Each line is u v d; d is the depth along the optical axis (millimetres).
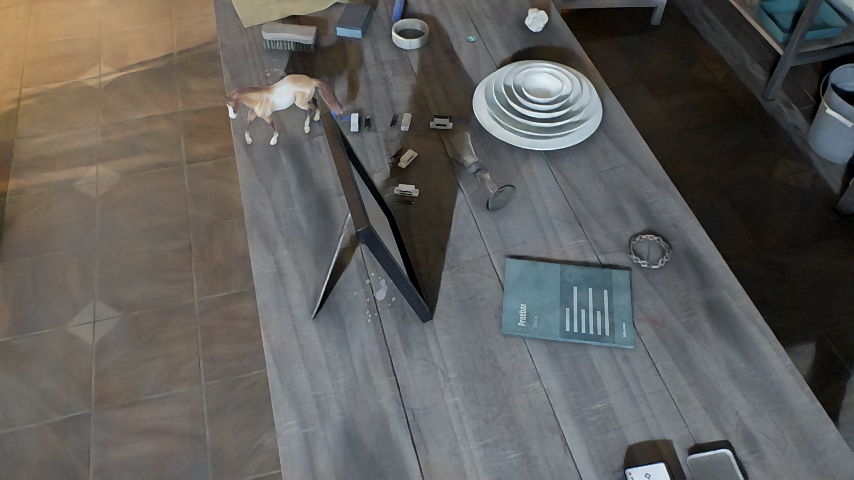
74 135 2515
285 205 1300
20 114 2584
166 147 2478
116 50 2823
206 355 1964
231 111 1281
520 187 1330
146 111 2595
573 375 1085
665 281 1195
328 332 1131
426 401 1057
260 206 1298
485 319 1147
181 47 2836
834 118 2331
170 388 1901
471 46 1600
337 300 1169
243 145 1398
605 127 1433
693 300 1171
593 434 1025
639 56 2808
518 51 1589
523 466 995
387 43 1606
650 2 2818
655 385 1075
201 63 2773
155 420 1844
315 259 1222
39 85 2688
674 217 1284
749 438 1022
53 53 2810
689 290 1184
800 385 1075
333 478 984
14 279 2123
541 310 1148
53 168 2413
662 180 1342
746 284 2119
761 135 2526
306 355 1105
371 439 1020
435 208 1296
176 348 1977
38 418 1846
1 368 1937
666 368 1092
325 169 1357
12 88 2675
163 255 2181
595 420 1039
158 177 2388
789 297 2090
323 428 1030
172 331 2012
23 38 2870
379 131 1424
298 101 1342
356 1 1710
